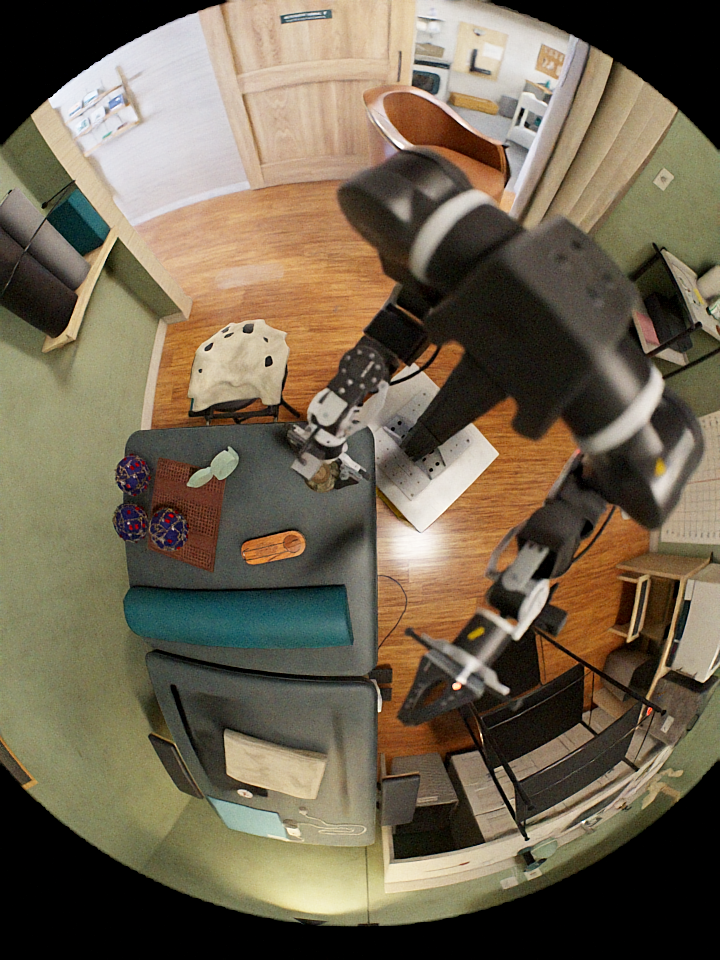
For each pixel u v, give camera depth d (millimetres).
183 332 1472
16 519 530
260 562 707
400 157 186
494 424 1397
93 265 635
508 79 1226
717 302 505
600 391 177
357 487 750
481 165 1083
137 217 1564
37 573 583
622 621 1246
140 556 727
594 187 521
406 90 715
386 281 1494
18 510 545
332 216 1565
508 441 1387
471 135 945
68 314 609
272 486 750
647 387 158
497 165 1058
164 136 889
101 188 521
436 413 527
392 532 1342
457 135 989
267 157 1332
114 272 942
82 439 910
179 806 637
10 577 445
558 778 351
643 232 623
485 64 1050
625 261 850
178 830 414
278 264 1517
